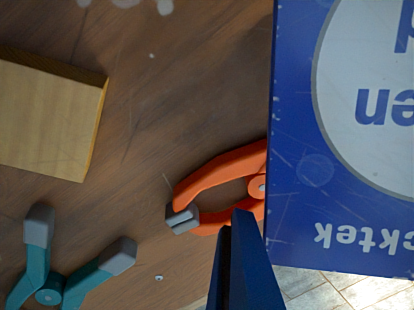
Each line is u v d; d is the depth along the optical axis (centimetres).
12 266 31.4
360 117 7.9
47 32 21.6
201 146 26.2
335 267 9.4
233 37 22.3
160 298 34.5
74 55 22.4
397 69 7.4
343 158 8.3
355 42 7.3
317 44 7.5
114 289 33.5
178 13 21.4
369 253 9.1
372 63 7.4
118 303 34.5
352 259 9.3
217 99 24.4
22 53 21.6
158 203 28.6
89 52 22.4
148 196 28.2
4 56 20.5
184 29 21.9
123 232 30.0
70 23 21.4
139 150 26.1
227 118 25.1
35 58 21.7
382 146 8.0
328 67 7.6
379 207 8.6
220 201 28.8
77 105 21.8
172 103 24.4
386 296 178.5
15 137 22.7
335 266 9.4
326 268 9.5
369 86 7.6
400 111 7.7
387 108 7.7
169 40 22.2
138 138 25.6
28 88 21.1
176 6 21.2
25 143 22.9
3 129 22.3
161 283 33.4
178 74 23.3
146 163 26.7
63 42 22.0
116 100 24.1
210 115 24.9
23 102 21.5
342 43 7.4
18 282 30.0
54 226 29.3
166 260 31.9
